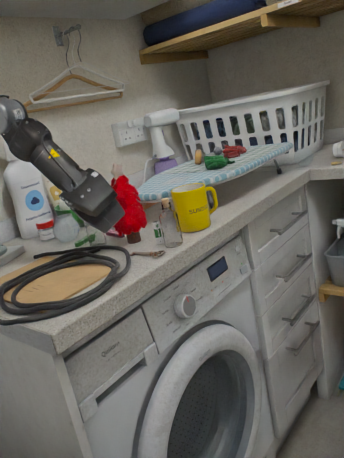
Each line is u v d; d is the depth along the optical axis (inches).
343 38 60.59
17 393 30.25
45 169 32.54
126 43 60.70
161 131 60.46
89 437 27.84
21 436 32.94
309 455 53.38
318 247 56.79
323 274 58.55
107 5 50.73
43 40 50.23
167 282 34.12
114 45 58.94
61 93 52.39
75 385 26.80
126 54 60.76
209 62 75.51
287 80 67.71
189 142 65.11
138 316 31.43
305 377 55.32
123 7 53.26
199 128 62.74
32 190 45.55
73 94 53.79
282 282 48.74
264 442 47.66
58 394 25.70
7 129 32.85
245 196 44.86
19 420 31.96
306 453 53.75
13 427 33.46
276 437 49.70
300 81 66.46
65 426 26.68
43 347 24.56
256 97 54.43
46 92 49.39
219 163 43.74
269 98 53.92
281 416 49.52
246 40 69.81
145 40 61.25
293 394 52.77
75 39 53.80
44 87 46.74
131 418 30.87
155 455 30.68
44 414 28.28
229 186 51.20
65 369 25.26
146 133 62.53
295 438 56.34
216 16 53.37
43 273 32.64
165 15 58.31
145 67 63.87
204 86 75.81
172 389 32.09
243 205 41.55
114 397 29.50
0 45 46.14
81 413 26.75
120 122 58.42
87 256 35.83
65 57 52.70
